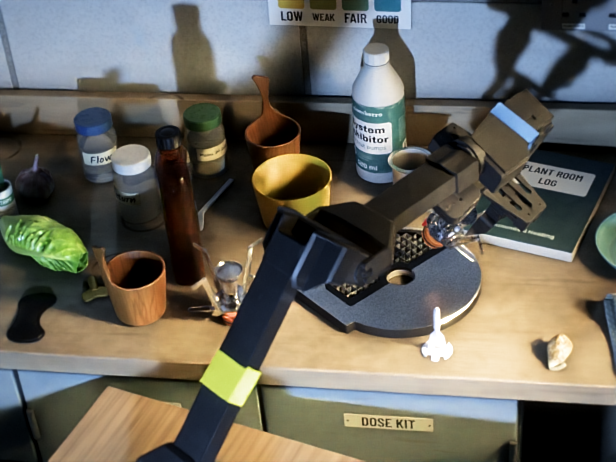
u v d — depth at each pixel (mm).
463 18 1874
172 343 1691
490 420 1652
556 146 1953
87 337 1711
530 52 1890
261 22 1929
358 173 1937
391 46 1920
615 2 1777
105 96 2029
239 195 1925
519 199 1569
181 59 1990
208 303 1746
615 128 1918
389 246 1337
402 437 1695
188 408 1724
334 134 2001
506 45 1889
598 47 1868
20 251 1818
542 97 1932
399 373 1619
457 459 1704
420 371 1619
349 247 1295
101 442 1606
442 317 1671
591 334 1647
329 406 1681
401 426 1680
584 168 1889
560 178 1875
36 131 2086
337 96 1986
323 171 1859
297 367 1640
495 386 1605
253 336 1311
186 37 1965
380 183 1923
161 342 1693
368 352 1652
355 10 1890
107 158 1949
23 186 1929
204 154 1933
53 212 1926
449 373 1613
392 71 1842
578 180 1868
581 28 1809
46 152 2048
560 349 1602
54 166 2017
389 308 1691
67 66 2029
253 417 1715
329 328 1691
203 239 1852
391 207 1389
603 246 1759
